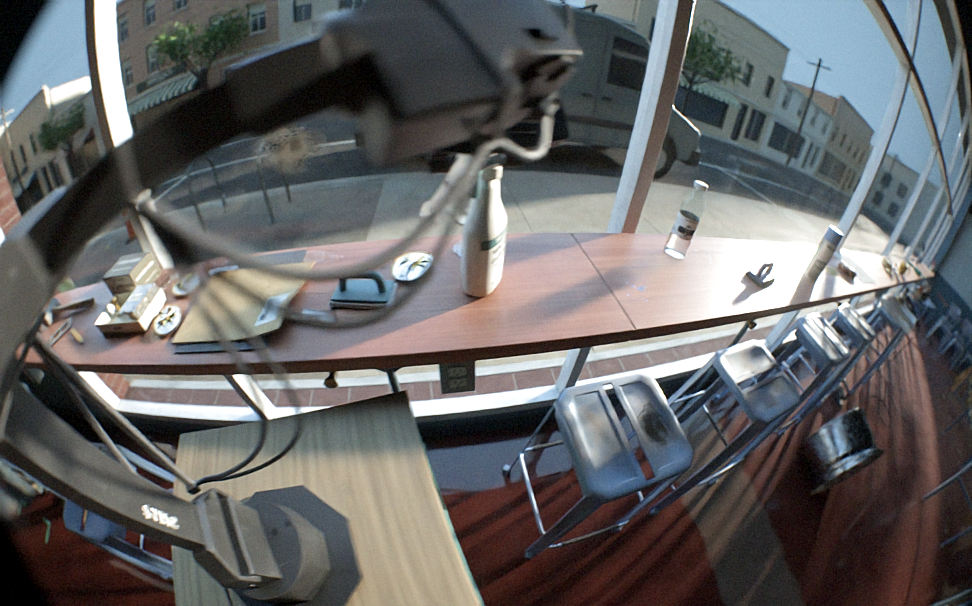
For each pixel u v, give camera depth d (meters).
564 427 0.732
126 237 2.511
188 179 2.139
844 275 0.915
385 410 0.473
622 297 0.608
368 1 2.441
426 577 0.296
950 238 2.234
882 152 0.791
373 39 0.080
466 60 0.096
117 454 0.144
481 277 0.534
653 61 0.578
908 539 0.617
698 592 0.868
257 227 2.723
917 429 1.289
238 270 0.550
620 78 3.702
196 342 0.399
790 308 0.679
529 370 1.601
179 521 0.126
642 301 0.605
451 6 0.092
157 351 0.368
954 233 2.104
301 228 2.730
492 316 0.536
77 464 0.054
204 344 0.402
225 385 1.256
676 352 1.772
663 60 0.546
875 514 0.888
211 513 0.169
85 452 0.065
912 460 1.075
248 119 0.068
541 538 0.877
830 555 0.815
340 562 0.283
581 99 3.871
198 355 0.387
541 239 0.742
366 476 0.387
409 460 0.417
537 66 0.128
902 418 1.423
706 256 0.789
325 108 0.083
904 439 1.253
